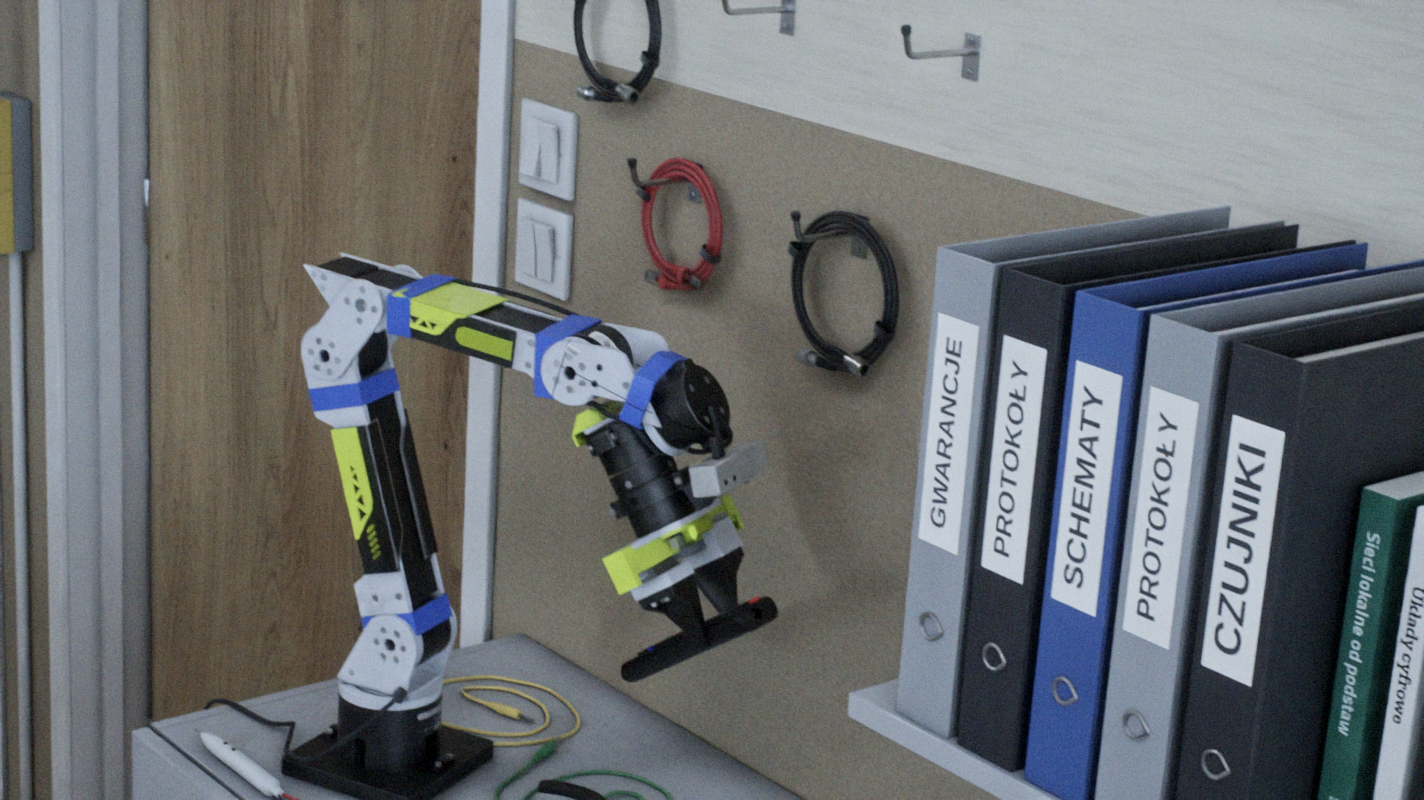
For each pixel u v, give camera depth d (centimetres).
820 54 210.4
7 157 337.0
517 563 258.0
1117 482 145.9
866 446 212.5
